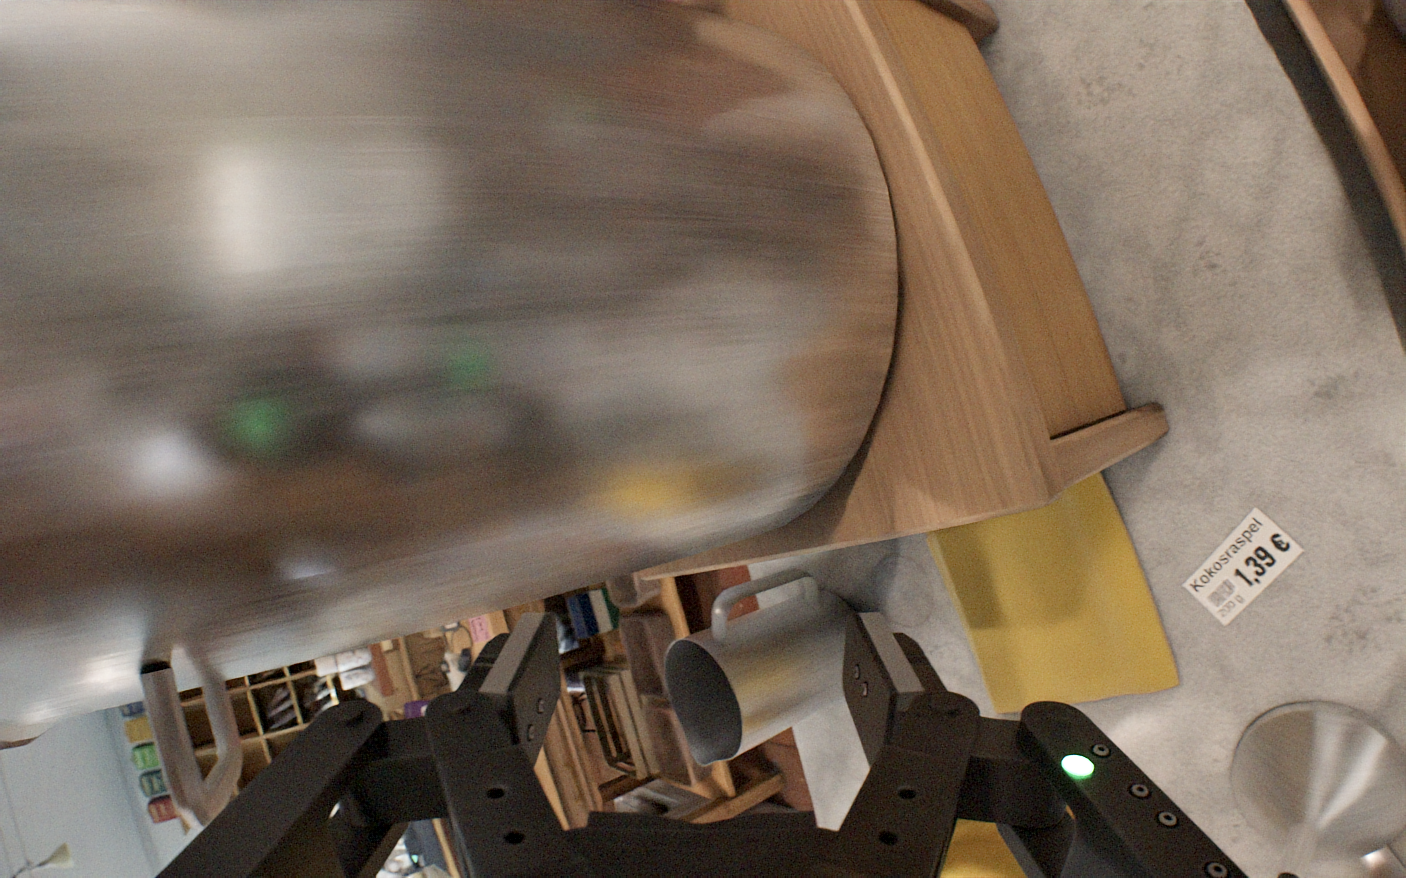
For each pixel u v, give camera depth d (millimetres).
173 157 107
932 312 234
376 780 96
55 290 96
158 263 107
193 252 111
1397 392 228
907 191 232
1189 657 331
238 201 116
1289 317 266
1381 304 228
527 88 155
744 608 2152
